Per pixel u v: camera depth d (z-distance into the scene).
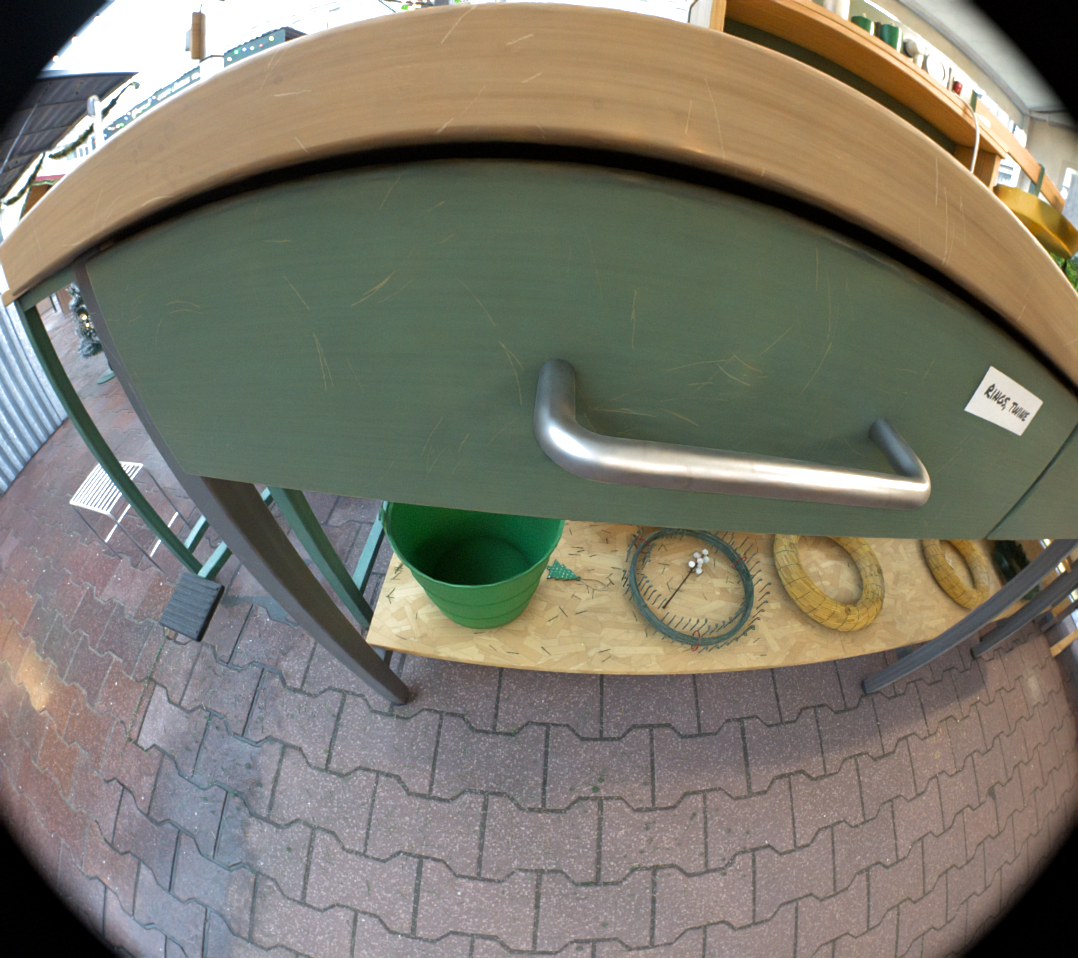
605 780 0.549
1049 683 0.459
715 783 0.534
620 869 0.427
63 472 0.881
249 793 0.433
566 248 0.081
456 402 0.114
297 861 0.366
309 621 0.334
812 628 0.581
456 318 0.095
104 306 0.081
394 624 0.561
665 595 0.632
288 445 0.131
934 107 0.255
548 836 0.473
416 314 0.094
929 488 0.079
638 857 0.442
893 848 0.342
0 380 0.619
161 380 0.109
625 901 0.382
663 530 0.661
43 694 0.345
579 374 0.105
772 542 0.725
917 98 0.267
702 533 0.709
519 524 0.637
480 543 0.677
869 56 0.237
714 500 0.138
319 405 0.117
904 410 0.099
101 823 0.230
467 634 0.563
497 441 0.125
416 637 0.550
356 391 0.113
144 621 0.608
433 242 0.080
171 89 1.419
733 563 0.662
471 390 0.111
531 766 0.565
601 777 0.553
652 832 0.475
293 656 0.652
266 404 0.117
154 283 0.080
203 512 0.211
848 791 0.473
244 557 0.251
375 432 0.125
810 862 0.381
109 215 0.050
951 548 0.720
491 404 0.114
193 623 0.436
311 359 0.104
